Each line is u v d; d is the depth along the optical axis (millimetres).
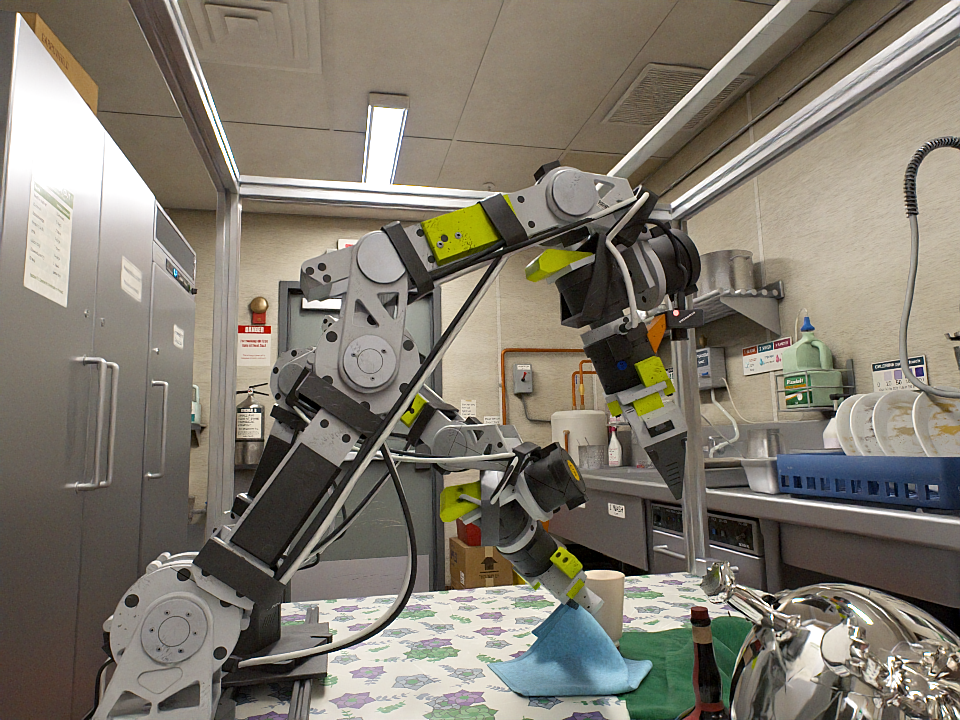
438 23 2368
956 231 1905
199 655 438
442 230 534
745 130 2900
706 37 2488
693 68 2678
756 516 1650
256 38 2385
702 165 3243
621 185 589
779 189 2674
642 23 2394
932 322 1980
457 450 737
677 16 2360
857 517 1326
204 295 4074
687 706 673
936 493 1496
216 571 445
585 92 2859
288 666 772
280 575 454
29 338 1348
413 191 1348
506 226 544
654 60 2631
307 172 3620
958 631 1892
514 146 3353
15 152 1285
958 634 1891
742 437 2837
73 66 1991
